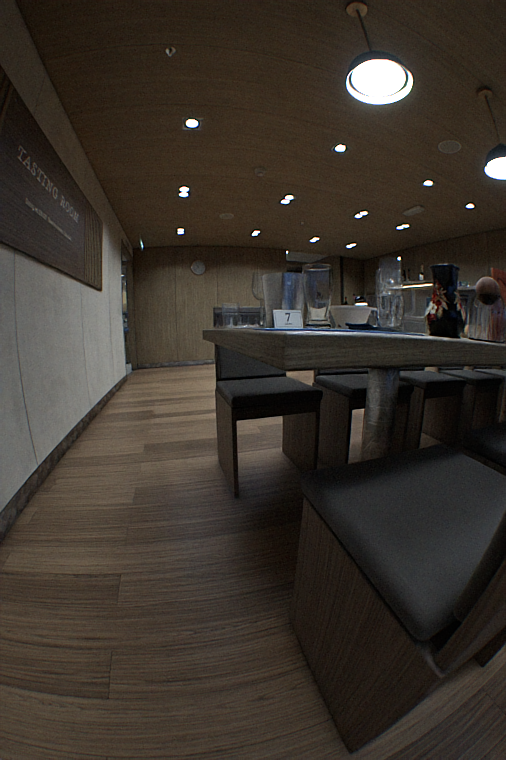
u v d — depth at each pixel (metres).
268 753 0.320
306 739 0.344
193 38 0.823
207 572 0.875
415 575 0.282
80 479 1.444
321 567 0.489
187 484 1.450
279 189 3.021
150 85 1.177
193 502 1.292
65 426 1.816
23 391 1.240
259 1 0.575
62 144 1.323
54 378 1.668
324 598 0.471
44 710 0.326
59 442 1.680
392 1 0.420
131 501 1.277
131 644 0.580
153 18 0.628
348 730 0.317
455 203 2.552
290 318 0.682
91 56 0.784
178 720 0.391
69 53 0.698
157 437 2.093
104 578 0.803
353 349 0.348
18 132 0.764
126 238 4.402
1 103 0.541
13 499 1.025
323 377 1.621
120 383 3.972
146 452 1.831
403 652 0.241
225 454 1.456
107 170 2.203
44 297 1.482
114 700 0.412
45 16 0.376
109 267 3.271
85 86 1.020
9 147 0.743
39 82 0.753
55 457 1.588
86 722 0.336
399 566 0.303
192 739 0.349
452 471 0.513
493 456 0.608
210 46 0.902
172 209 3.519
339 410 1.448
